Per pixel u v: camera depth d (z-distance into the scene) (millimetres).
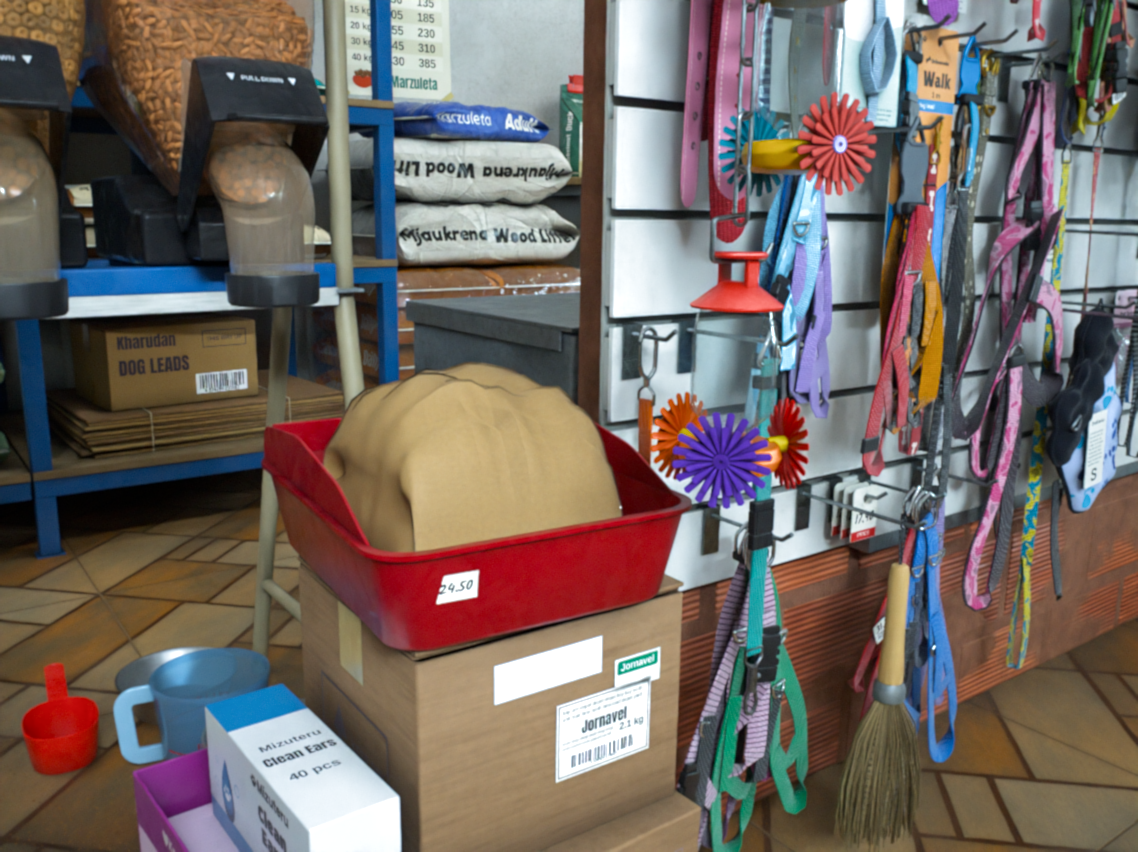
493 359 1276
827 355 1046
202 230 982
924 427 1180
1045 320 1376
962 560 1435
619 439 896
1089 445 1332
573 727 821
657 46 895
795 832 1193
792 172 746
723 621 1005
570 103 3499
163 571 2033
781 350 956
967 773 1323
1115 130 1400
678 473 813
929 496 1116
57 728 1373
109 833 1172
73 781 1278
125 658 1635
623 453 893
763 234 1018
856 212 1097
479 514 766
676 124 924
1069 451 1299
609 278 919
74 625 1761
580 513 813
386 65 2358
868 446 974
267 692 884
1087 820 1219
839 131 711
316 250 2414
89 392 2340
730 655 985
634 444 964
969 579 1277
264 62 932
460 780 765
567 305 1391
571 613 777
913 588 1143
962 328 1211
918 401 1085
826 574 1249
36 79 803
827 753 1319
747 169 725
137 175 1094
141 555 2125
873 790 1047
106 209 1130
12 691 1515
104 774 1296
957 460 1306
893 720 1049
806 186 945
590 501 817
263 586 1504
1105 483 1414
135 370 2256
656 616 855
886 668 1044
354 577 748
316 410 2506
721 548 1064
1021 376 1256
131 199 1053
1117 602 1780
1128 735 1423
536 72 3624
